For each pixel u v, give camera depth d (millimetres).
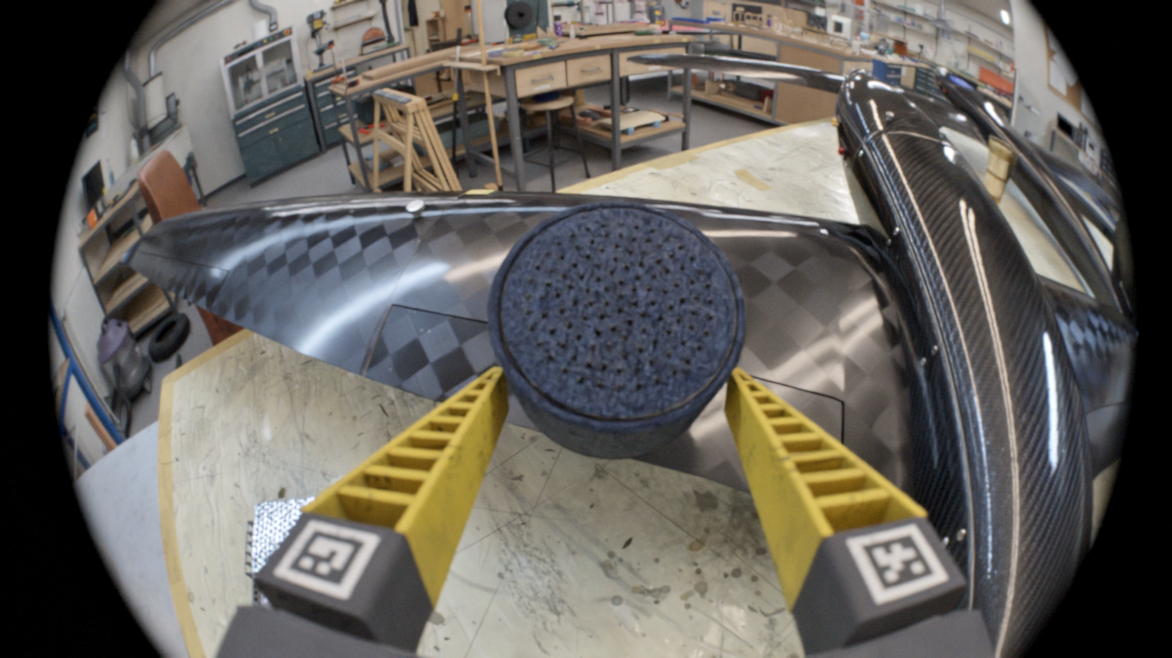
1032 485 125
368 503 86
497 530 319
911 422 227
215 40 2703
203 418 390
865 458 223
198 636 194
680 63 1079
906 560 61
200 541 275
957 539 147
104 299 1547
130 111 2024
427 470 105
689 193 712
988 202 265
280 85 3592
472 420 123
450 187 2183
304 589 58
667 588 280
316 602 56
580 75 2273
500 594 280
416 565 78
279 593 56
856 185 373
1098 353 213
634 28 2661
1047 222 625
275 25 3023
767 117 3466
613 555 302
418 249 346
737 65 1056
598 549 306
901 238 276
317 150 3744
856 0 6061
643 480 349
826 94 2913
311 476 348
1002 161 660
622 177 763
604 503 335
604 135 2778
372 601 60
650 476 351
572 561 300
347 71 3580
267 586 57
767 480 108
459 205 383
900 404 234
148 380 1482
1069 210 528
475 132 3041
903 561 61
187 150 2499
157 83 2148
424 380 284
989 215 252
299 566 62
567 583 287
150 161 1062
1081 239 487
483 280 320
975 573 124
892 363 250
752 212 365
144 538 267
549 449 374
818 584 69
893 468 215
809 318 277
